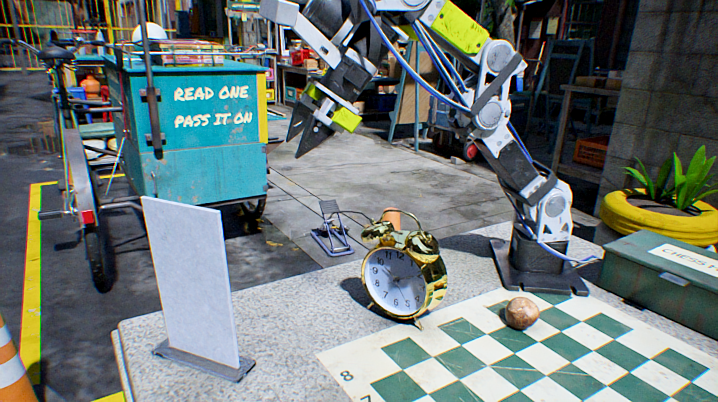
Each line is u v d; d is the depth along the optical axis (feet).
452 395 1.719
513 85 22.864
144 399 1.654
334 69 2.005
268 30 23.571
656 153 8.961
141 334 2.002
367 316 2.184
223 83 7.064
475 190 11.757
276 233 8.871
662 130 8.807
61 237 8.402
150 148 6.793
